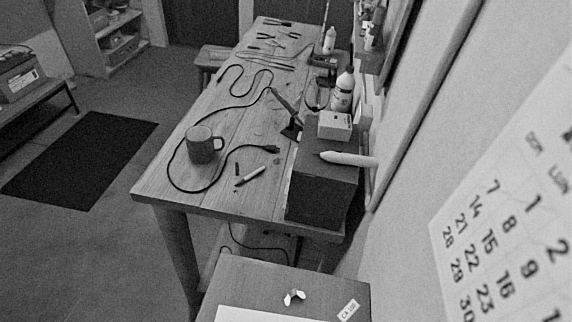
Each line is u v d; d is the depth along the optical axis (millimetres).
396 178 536
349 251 806
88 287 1450
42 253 1544
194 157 883
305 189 692
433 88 421
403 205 476
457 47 379
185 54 3287
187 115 1071
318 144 730
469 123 327
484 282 240
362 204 760
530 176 214
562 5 225
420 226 400
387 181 561
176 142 963
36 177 1882
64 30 2462
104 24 2651
